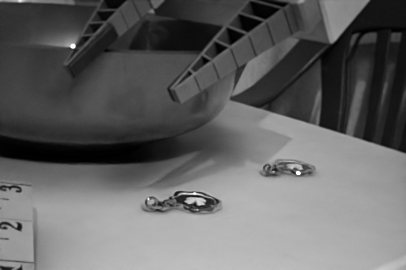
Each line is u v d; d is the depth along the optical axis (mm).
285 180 465
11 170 427
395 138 1284
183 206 393
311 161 513
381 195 459
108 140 419
